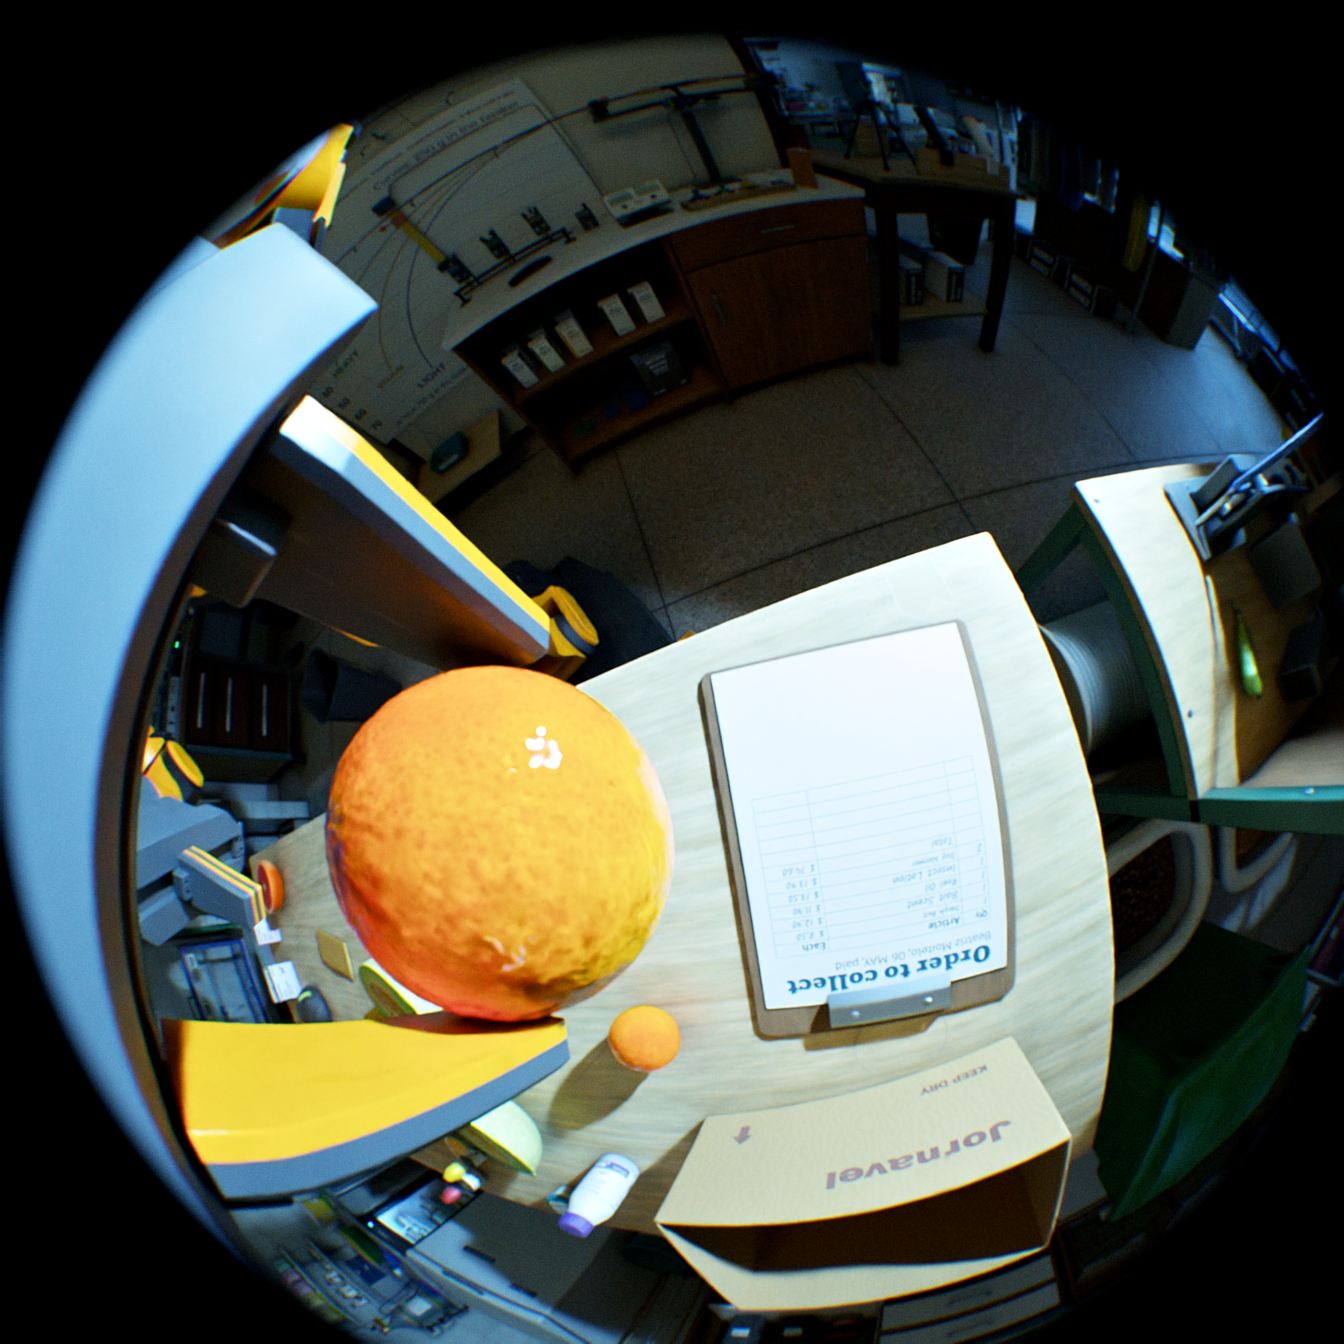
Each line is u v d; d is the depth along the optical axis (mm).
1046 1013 244
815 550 1214
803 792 329
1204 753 227
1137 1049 342
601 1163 321
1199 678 234
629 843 56
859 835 313
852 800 318
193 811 135
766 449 1293
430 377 1107
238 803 1440
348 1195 802
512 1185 374
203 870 114
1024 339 1006
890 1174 167
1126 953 443
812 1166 206
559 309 1040
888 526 1155
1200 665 234
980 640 302
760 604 1247
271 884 535
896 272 748
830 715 329
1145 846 413
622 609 1183
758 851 334
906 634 317
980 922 276
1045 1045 237
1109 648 543
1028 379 1010
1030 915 266
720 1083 322
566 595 1098
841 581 340
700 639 370
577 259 647
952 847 291
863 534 1176
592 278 945
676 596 1327
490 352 987
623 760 61
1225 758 213
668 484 1384
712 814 352
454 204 442
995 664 297
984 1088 208
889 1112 237
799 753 333
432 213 438
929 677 309
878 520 1166
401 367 994
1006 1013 257
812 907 317
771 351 1107
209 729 1318
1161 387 740
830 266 758
